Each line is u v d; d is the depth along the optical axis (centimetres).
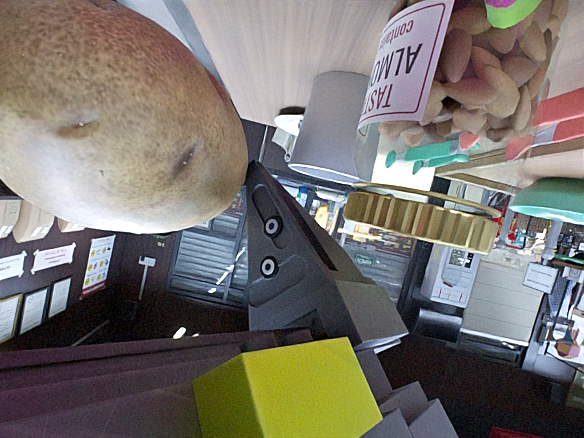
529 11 11.5
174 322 392.5
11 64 6.1
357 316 9.6
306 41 23.7
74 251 285.2
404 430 5.7
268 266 11.4
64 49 6.2
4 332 224.9
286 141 161.7
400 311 408.9
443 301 367.2
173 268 390.7
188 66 8.2
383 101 14.1
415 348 409.8
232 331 396.8
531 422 427.0
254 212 12.4
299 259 10.8
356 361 5.8
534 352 417.7
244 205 387.3
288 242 11.2
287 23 21.9
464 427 423.3
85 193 7.6
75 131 6.7
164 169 8.0
